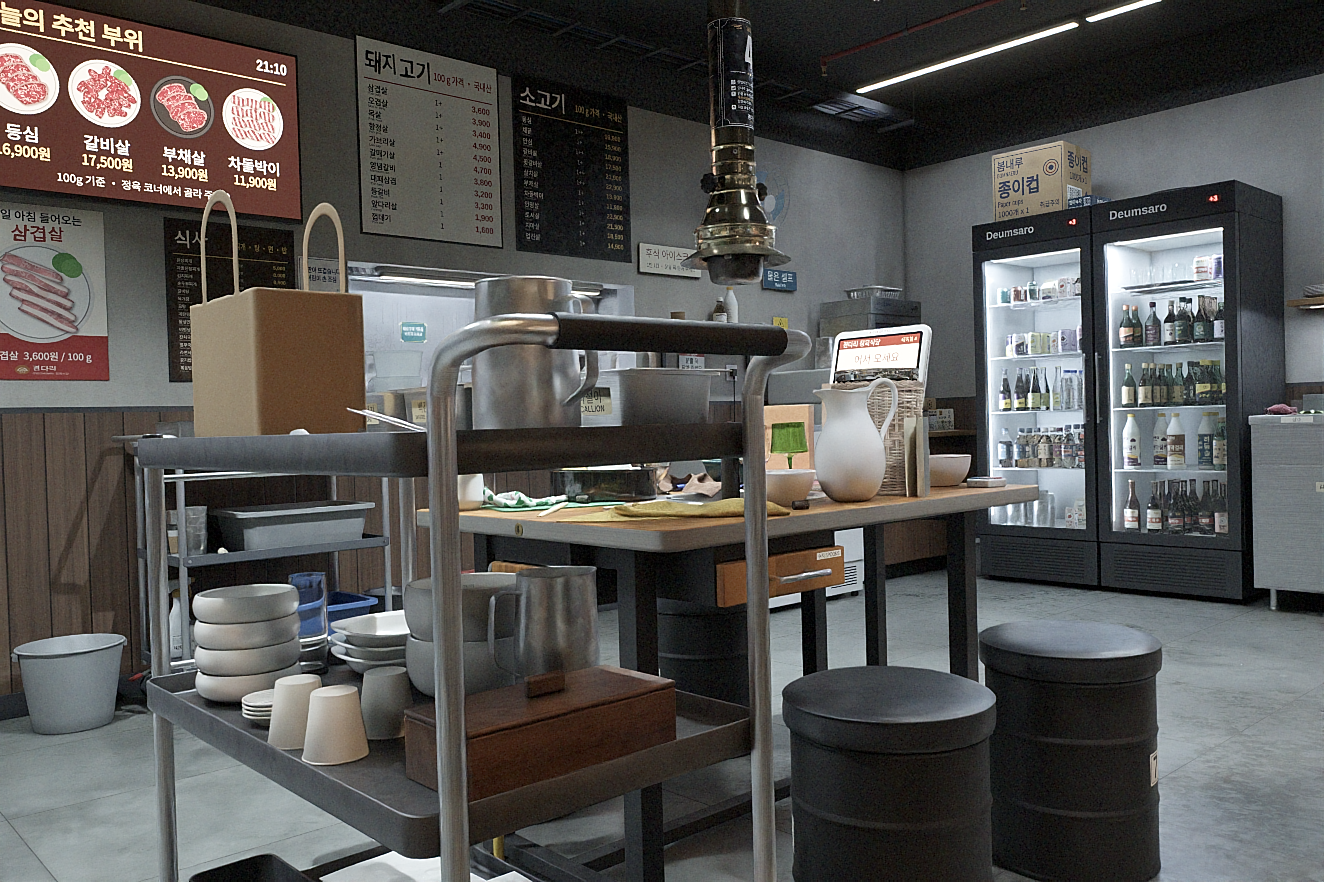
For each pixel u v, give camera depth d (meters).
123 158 3.568
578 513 2.030
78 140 3.476
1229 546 4.736
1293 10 5.053
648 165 5.251
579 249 4.951
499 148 4.655
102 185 3.524
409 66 4.359
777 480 2.026
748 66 2.303
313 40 4.085
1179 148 5.460
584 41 4.791
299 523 3.624
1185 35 5.397
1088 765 1.958
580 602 1.303
